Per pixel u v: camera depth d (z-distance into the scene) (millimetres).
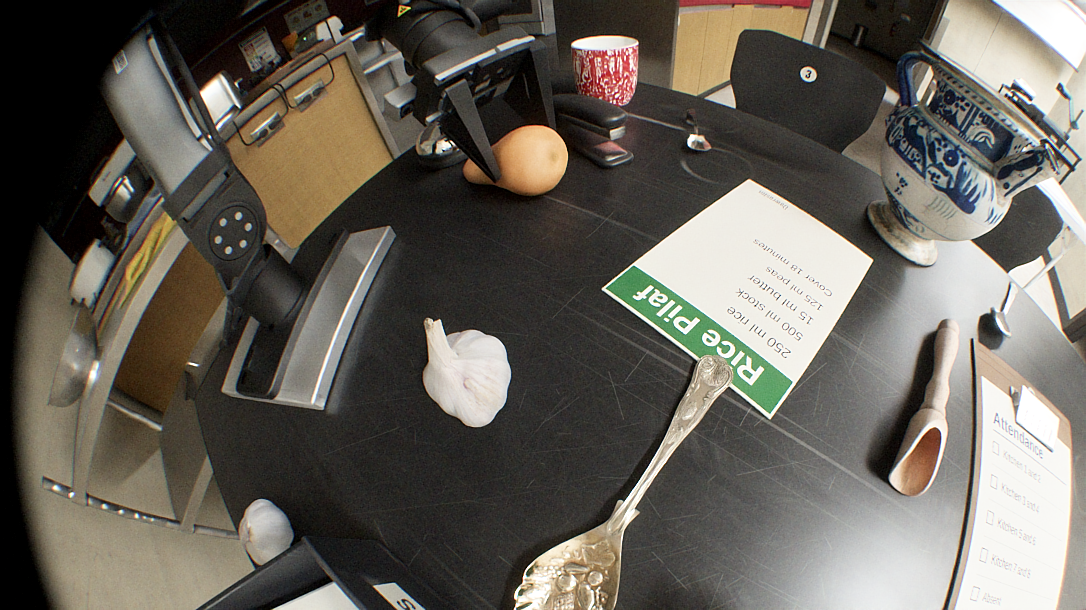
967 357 242
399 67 1731
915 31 2836
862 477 204
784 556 187
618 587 181
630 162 313
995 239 563
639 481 196
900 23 2891
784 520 195
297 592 114
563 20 1147
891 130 207
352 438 207
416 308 247
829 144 678
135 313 157
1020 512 183
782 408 221
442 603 164
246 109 353
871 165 1617
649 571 184
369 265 250
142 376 365
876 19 3139
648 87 405
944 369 214
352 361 230
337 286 240
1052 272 1412
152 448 373
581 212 285
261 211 143
